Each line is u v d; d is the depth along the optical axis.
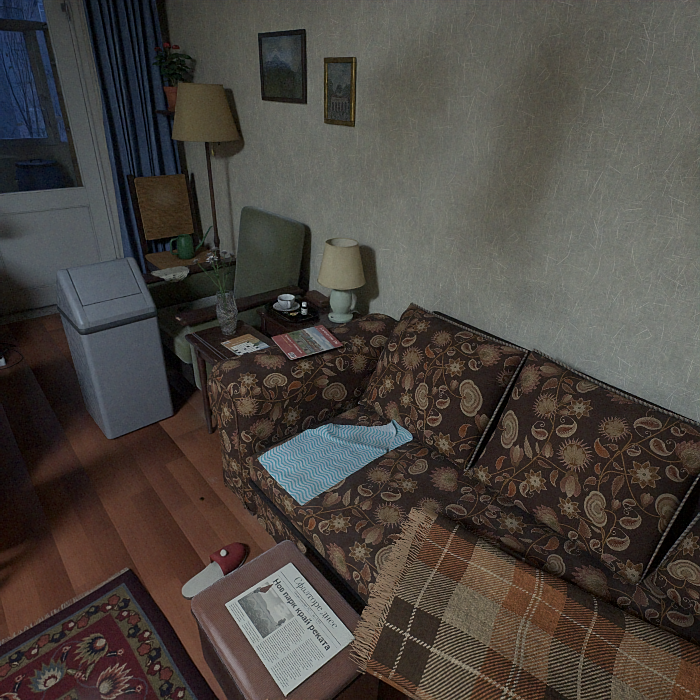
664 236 1.466
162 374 2.531
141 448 2.443
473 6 1.711
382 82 2.115
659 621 1.261
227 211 3.538
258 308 2.617
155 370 2.496
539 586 1.219
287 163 2.812
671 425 1.349
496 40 1.683
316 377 1.925
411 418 1.826
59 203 3.691
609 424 1.384
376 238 2.424
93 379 2.309
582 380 1.530
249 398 1.751
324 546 1.493
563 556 1.430
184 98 2.812
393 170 2.211
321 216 2.712
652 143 1.421
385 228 2.356
